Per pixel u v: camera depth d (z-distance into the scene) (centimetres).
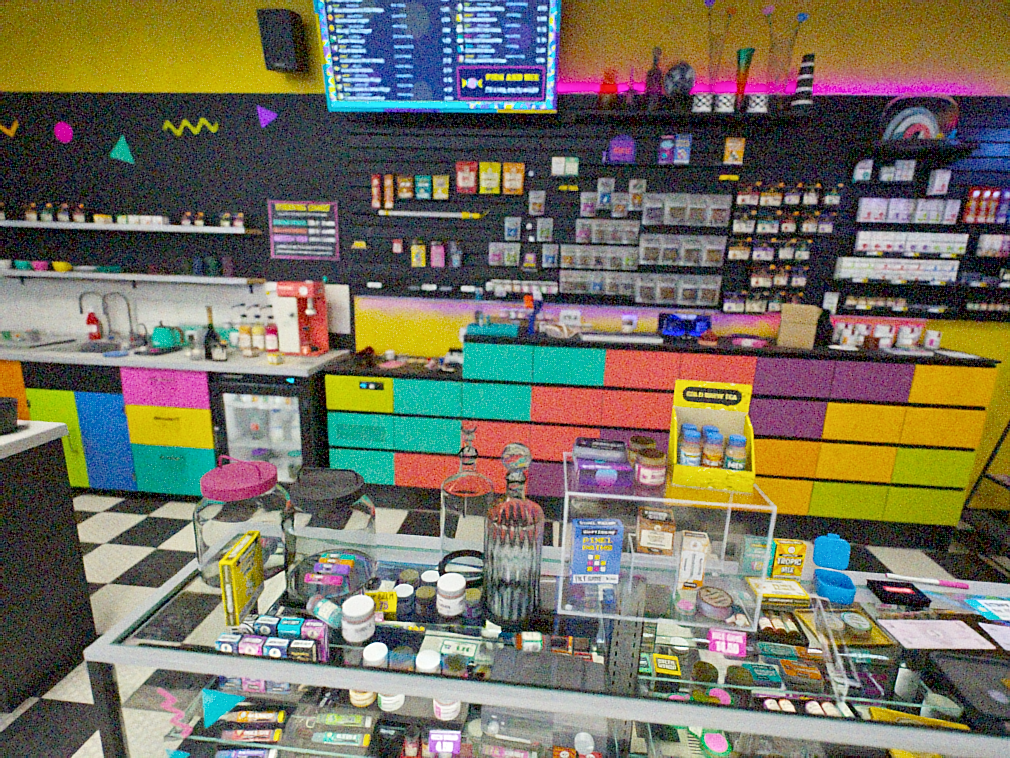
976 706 72.1
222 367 284.6
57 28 312.1
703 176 294.1
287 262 331.3
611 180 291.6
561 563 87.2
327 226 322.3
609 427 289.3
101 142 325.3
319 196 319.7
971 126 277.2
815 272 300.0
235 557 82.8
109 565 251.6
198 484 305.7
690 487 87.1
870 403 272.4
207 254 335.2
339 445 308.1
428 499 313.5
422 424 295.1
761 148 288.0
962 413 264.8
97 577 242.3
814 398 274.6
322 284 307.8
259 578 91.2
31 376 300.2
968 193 281.6
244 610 85.8
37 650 179.2
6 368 300.5
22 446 169.8
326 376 294.1
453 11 250.6
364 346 339.1
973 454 268.9
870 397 267.4
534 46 254.0
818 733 68.9
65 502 186.8
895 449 272.2
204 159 321.4
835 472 278.2
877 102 277.5
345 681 74.5
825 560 99.8
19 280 351.5
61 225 320.0
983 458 316.8
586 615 89.0
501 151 301.6
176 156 322.7
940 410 265.5
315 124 310.2
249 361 295.4
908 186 285.2
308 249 326.7
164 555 261.2
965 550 290.7
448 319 329.5
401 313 331.6
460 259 312.2
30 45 315.9
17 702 173.2
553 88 261.8
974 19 266.6
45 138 328.2
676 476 87.2
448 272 320.7
